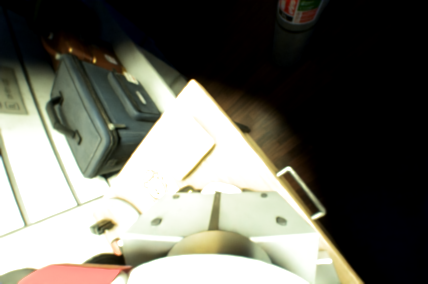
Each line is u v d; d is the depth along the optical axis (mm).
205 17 968
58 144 385
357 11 646
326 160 789
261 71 873
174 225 70
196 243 52
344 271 143
